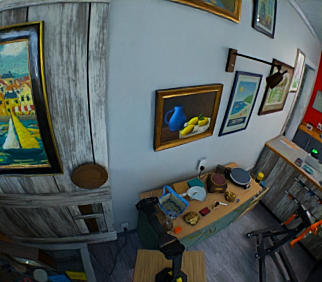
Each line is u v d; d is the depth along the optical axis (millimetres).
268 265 883
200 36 800
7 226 795
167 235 619
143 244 1253
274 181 1615
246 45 953
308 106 2415
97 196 926
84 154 792
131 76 762
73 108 673
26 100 553
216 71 943
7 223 783
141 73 774
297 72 1476
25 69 504
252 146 1643
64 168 781
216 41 850
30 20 451
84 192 877
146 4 635
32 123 600
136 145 951
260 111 1335
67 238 1072
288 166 1441
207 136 1122
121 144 907
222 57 915
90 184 869
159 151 1044
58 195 811
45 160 696
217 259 1155
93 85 665
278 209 1455
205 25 782
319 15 881
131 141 924
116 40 663
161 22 697
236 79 1013
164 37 735
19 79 508
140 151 983
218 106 1035
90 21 549
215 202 1078
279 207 1448
